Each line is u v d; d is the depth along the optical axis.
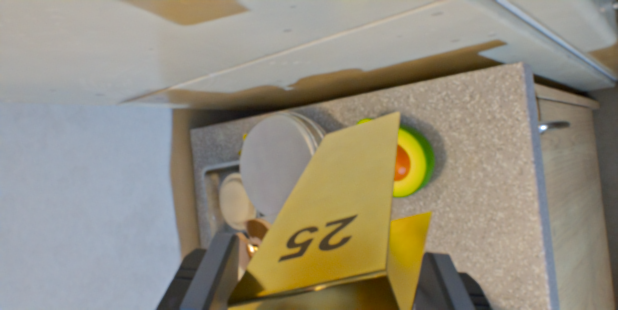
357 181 0.168
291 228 0.150
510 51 0.569
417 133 0.510
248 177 0.640
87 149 0.721
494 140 0.494
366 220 0.134
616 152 1.181
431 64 0.602
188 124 0.873
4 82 0.467
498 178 0.493
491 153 0.497
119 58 0.419
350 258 0.117
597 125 1.205
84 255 0.702
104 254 0.725
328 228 0.139
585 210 0.892
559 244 0.695
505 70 0.484
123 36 0.357
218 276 0.114
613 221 1.191
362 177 0.170
